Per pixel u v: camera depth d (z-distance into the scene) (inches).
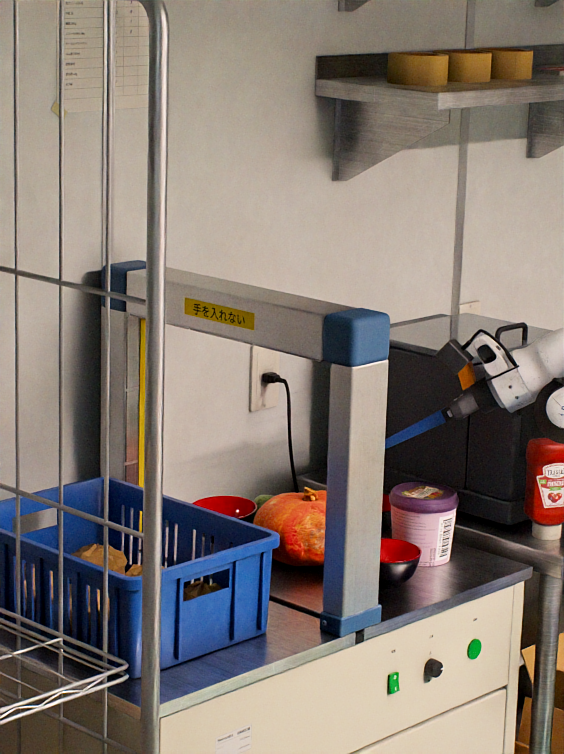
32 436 119.24
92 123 118.04
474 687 120.70
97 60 117.36
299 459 138.12
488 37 144.91
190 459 129.91
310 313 107.20
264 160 129.71
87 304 120.52
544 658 124.99
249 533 109.82
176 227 124.90
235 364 131.39
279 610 113.23
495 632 121.27
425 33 139.47
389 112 131.13
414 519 120.63
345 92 130.08
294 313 108.04
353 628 109.83
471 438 127.54
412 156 141.01
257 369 132.68
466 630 118.90
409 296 143.81
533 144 151.14
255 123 128.42
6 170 113.87
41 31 113.83
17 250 97.82
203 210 126.40
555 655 125.14
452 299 147.61
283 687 106.99
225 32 124.83
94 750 102.54
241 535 110.31
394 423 132.13
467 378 120.00
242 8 125.54
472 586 118.26
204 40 123.60
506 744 124.60
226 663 105.04
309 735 109.49
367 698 112.82
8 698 107.31
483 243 149.26
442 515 120.71
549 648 124.80
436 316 141.67
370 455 108.14
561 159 154.73
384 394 108.03
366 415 107.22
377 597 111.06
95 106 117.93
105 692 98.36
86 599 103.60
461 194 145.93
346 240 137.39
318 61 131.54
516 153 150.19
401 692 115.16
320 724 110.03
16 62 95.55
